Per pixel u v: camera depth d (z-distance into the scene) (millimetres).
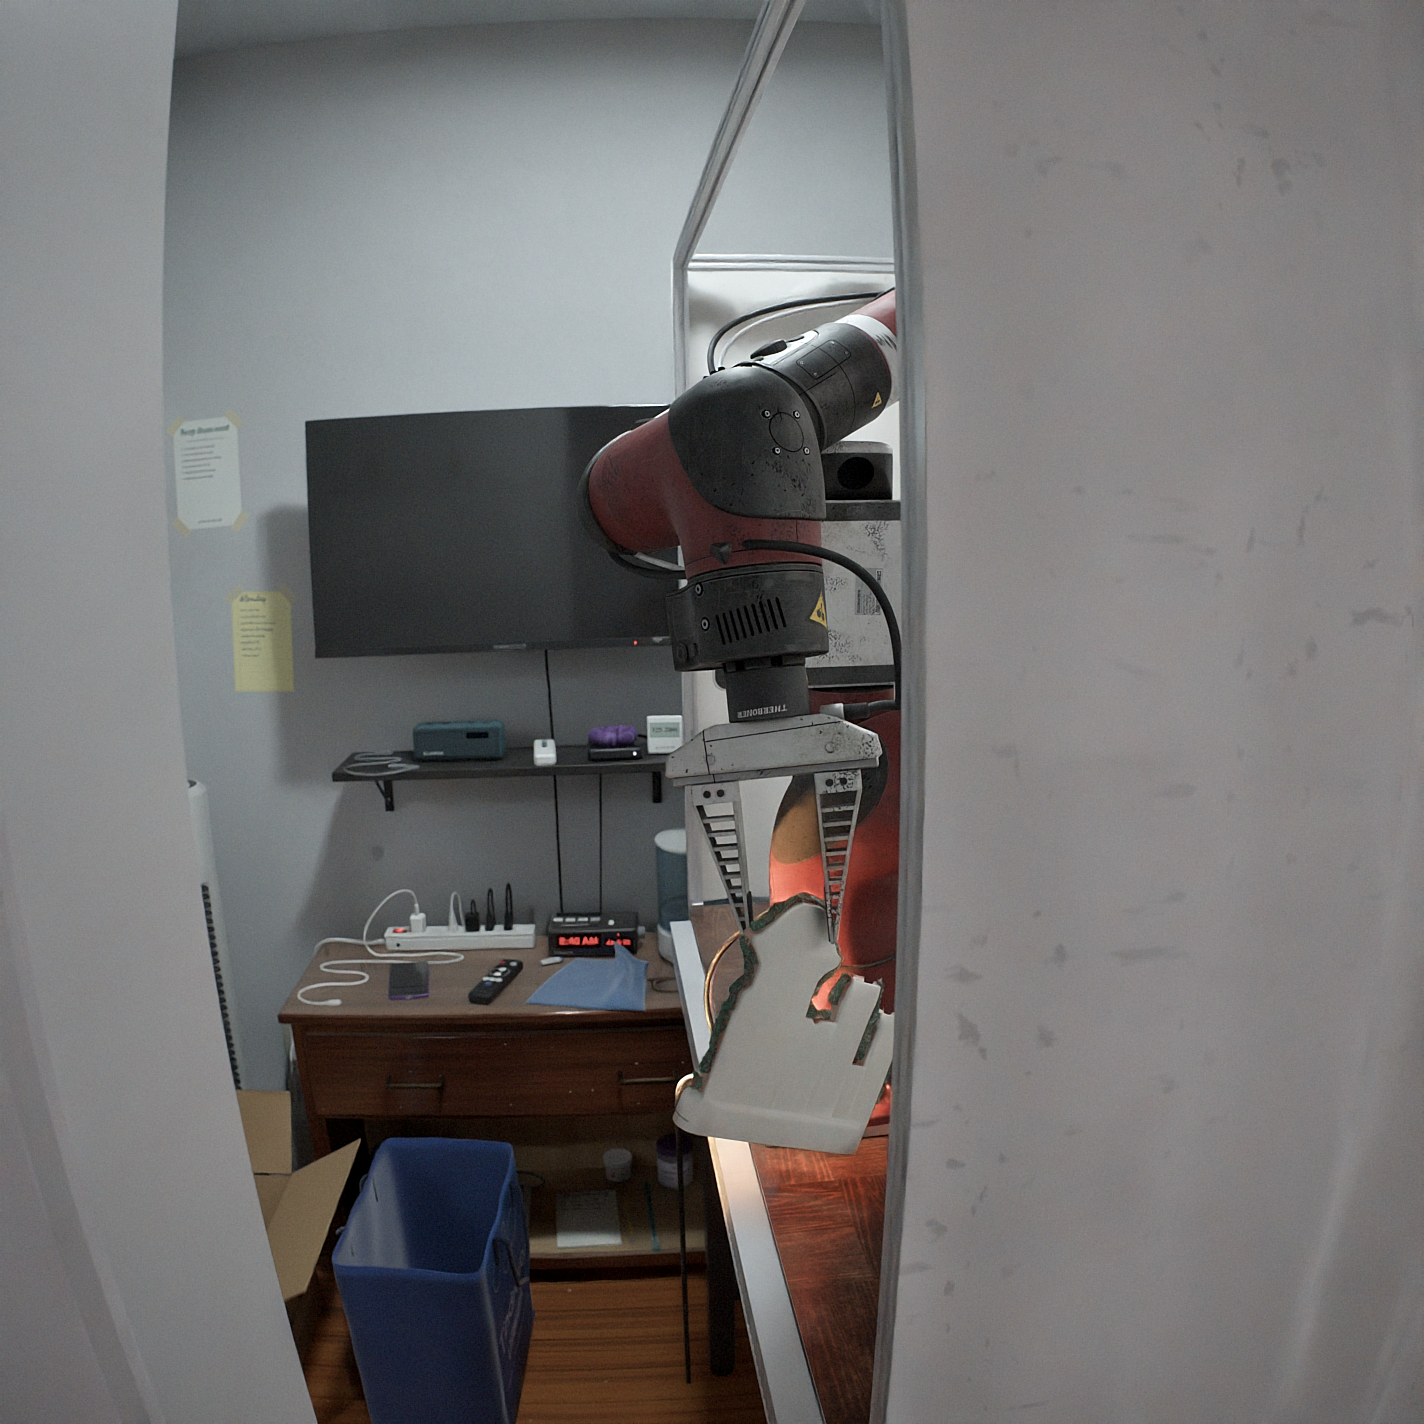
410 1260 1855
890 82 401
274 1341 387
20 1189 241
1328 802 424
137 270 323
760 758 656
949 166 377
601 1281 1977
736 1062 648
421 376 2072
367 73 1968
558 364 2089
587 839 2233
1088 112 366
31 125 242
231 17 1784
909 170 394
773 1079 663
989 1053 429
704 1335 1814
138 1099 304
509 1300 1639
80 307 284
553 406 2101
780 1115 666
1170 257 380
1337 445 401
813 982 670
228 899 2197
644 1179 2228
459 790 2199
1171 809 411
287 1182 1822
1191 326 385
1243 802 426
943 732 412
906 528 428
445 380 2077
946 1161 443
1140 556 394
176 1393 288
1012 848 414
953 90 372
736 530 638
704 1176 1652
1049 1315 443
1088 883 409
